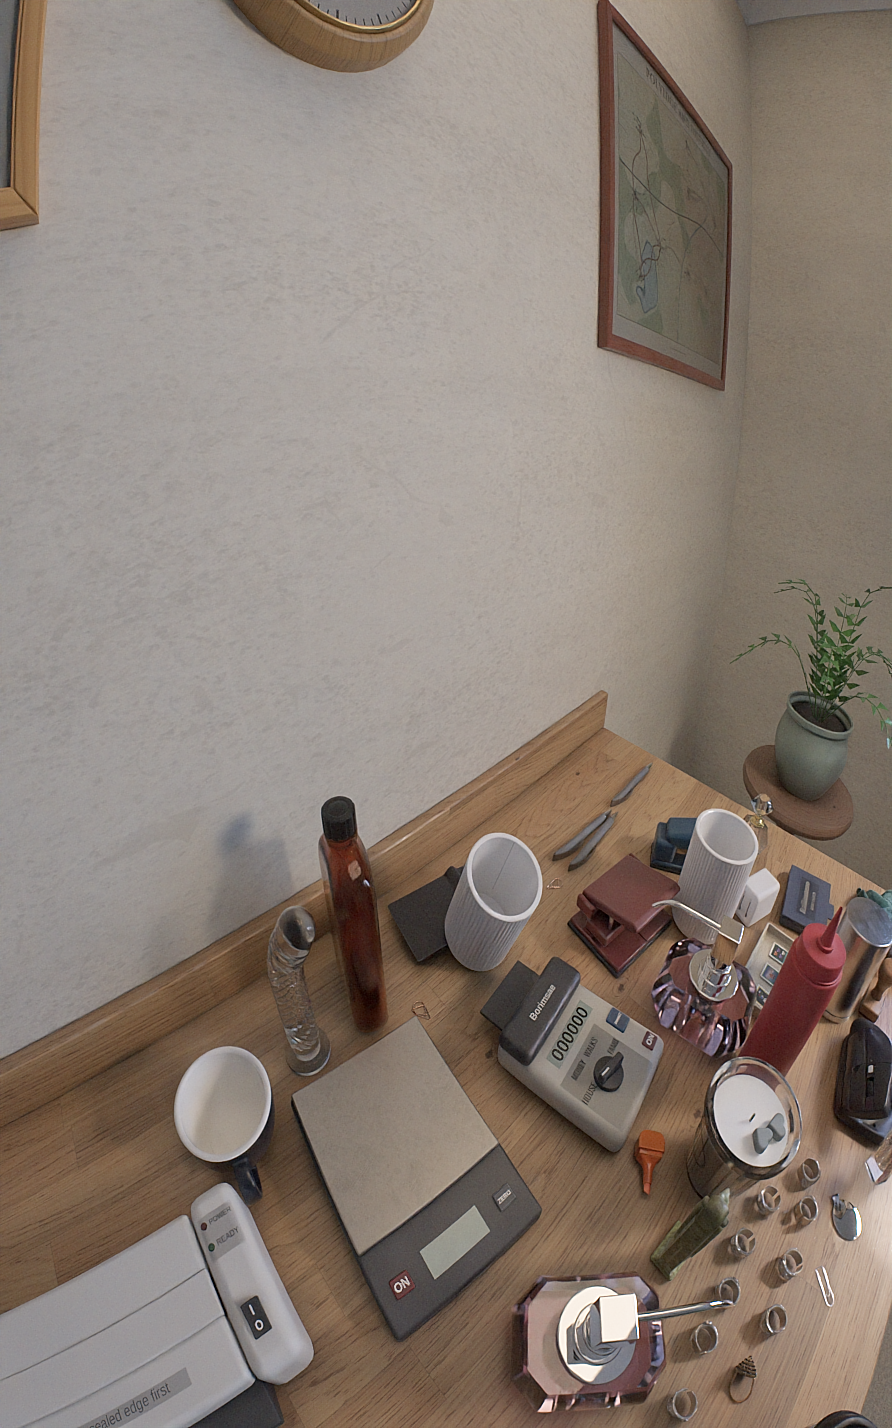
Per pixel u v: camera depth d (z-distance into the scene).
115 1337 0.179
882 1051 0.328
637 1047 0.410
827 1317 0.204
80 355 0.267
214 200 0.294
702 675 1.439
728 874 0.488
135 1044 0.410
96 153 0.224
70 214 0.228
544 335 0.580
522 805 0.765
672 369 0.804
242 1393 0.189
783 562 1.208
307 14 0.253
